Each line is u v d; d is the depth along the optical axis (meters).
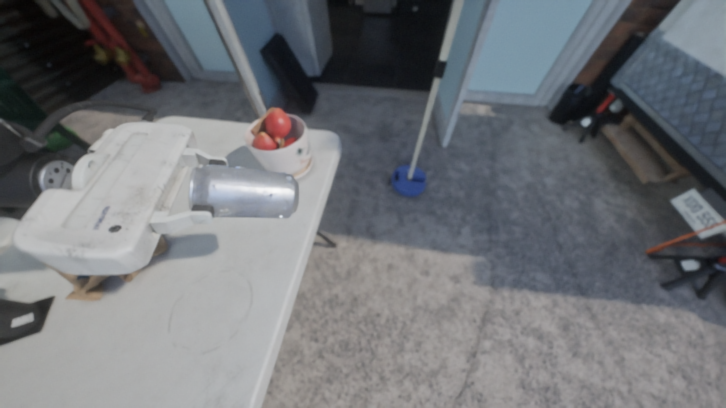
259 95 1.750
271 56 1.767
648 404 0.967
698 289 1.259
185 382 0.414
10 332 0.434
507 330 1.123
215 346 0.448
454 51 1.709
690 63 1.275
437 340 1.092
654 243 1.423
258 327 0.469
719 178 1.118
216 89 2.410
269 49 1.764
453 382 0.999
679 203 1.276
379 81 2.578
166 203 0.257
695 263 1.186
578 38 1.838
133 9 1.961
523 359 1.053
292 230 0.603
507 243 1.404
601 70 1.938
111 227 0.199
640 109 1.529
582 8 1.713
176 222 0.231
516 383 1.001
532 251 1.375
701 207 1.186
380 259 1.328
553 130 2.095
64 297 0.496
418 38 3.366
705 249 1.405
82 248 0.180
